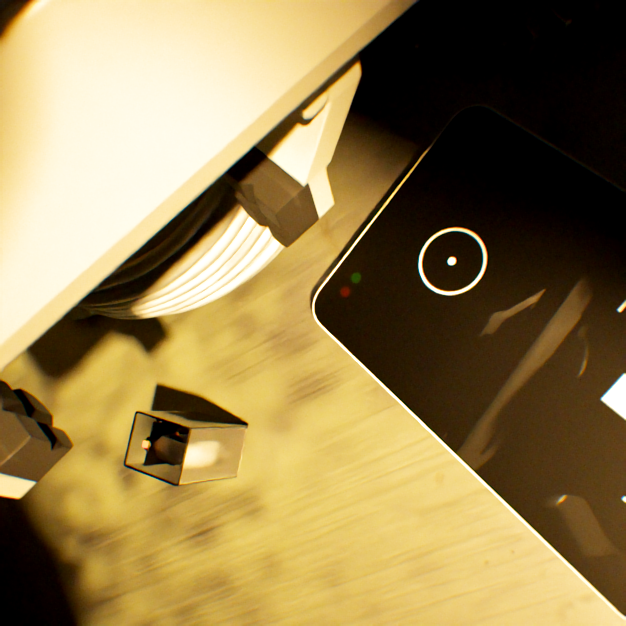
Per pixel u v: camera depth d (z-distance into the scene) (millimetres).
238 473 259
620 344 179
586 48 214
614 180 204
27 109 60
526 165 199
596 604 189
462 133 211
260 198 124
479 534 210
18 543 319
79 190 72
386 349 213
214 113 79
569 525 178
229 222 221
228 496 260
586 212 188
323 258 254
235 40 73
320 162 121
